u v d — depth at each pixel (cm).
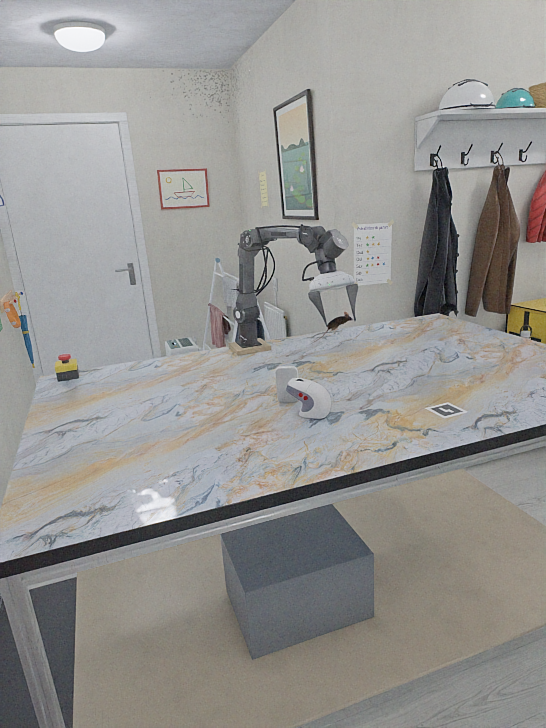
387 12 226.0
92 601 167.4
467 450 112.6
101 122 345.7
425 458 109.1
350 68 227.2
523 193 275.5
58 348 376.1
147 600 166.1
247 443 119.3
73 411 145.9
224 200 386.5
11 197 340.6
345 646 144.2
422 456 108.7
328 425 125.7
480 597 158.0
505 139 260.8
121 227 368.1
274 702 129.6
